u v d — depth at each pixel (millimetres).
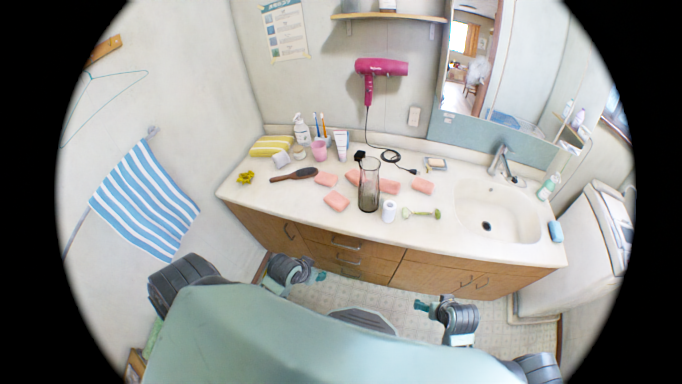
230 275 983
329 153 926
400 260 758
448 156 846
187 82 515
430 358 90
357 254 805
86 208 189
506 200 738
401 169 815
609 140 289
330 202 690
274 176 847
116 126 286
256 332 94
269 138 994
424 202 688
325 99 845
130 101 310
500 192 735
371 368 83
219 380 63
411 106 732
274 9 524
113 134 282
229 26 573
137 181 366
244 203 756
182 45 413
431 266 696
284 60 725
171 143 535
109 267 283
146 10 183
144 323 381
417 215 653
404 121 812
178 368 60
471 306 293
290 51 681
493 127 646
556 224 491
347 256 861
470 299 954
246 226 1049
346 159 874
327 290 1207
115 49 164
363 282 1229
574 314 515
